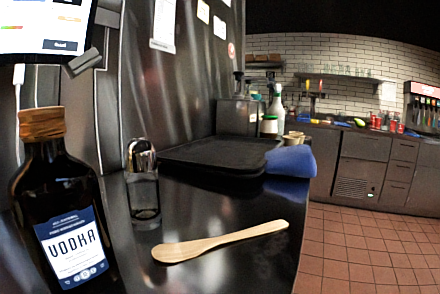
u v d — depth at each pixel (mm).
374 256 1157
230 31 811
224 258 175
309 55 2369
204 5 600
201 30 613
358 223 1632
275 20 2450
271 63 2476
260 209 266
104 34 319
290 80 2572
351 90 2215
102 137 360
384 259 1094
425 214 1487
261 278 149
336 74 2093
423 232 1248
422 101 1525
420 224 1382
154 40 441
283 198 298
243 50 984
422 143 1397
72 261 101
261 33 2590
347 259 1198
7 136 198
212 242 192
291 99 2625
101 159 364
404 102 1835
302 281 1066
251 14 2578
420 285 718
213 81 738
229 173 355
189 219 240
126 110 410
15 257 125
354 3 1866
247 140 665
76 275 103
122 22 345
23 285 100
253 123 749
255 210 264
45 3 125
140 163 186
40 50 136
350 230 1541
